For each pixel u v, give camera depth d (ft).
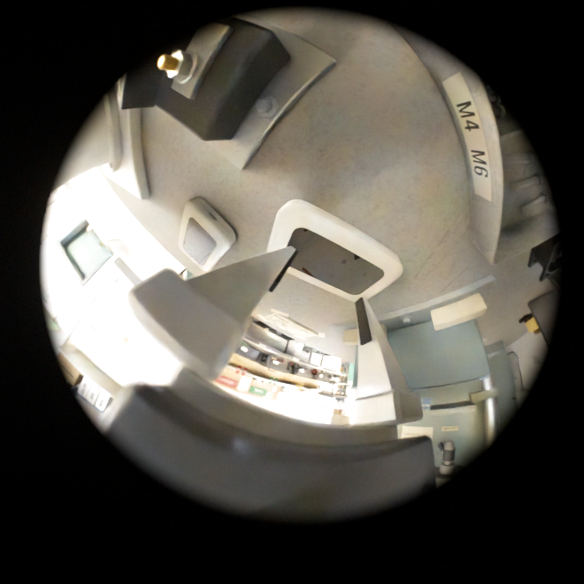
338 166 0.204
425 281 0.318
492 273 0.200
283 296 0.566
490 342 0.482
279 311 0.681
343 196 0.241
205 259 0.452
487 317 0.319
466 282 0.263
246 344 4.332
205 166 0.245
